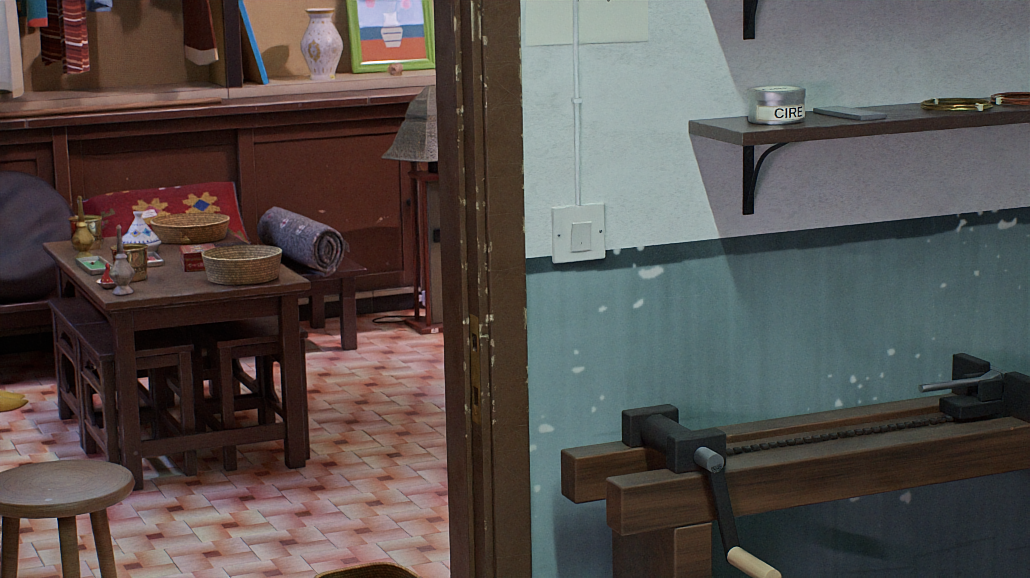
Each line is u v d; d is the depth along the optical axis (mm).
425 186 7109
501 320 2767
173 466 5636
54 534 5070
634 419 2775
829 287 2986
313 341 7120
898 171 2995
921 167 3010
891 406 2967
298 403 5553
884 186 2991
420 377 6575
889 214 3004
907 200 3012
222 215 6226
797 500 2722
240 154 7236
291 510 5221
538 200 2768
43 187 6618
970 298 3093
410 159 7011
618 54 2774
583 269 2816
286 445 5584
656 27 2789
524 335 2786
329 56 7505
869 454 2755
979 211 3068
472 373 2813
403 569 4077
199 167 7220
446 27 2770
